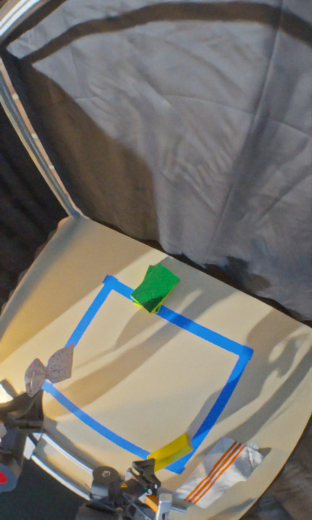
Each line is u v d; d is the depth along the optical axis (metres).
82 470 0.326
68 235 0.682
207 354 0.497
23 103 0.259
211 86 0.148
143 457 0.363
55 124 0.306
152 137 0.267
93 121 0.265
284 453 0.328
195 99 0.176
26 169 0.437
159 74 0.153
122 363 0.491
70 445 0.366
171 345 0.512
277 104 0.130
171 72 0.147
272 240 0.338
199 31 0.083
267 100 0.130
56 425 0.394
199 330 0.527
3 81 0.162
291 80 0.095
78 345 0.511
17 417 0.175
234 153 0.218
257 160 0.217
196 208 0.381
